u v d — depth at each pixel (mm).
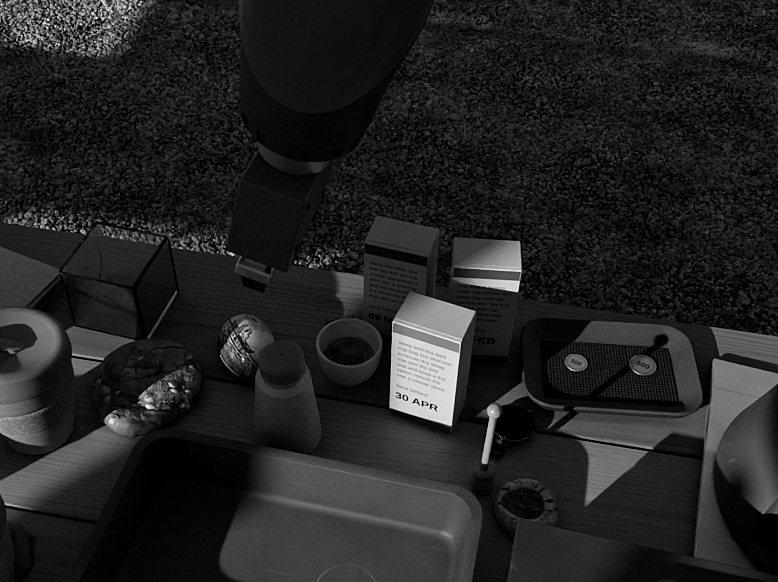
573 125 2705
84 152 2597
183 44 3001
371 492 790
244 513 811
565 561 696
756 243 2374
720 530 803
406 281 894
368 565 779
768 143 2681
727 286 2263
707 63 2962
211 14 3117
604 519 819
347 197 2462
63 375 800
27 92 2766
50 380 781
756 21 3161
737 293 2269
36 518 807
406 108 2754
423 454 862
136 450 792
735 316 2191
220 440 801
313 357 941
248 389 911
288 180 726
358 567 778
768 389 913
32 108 2729
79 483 832
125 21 3060
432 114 2745
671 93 2870
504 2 3210
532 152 2611
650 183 2539
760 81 2905
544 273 2277
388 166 2566
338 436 874
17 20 3053
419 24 642
